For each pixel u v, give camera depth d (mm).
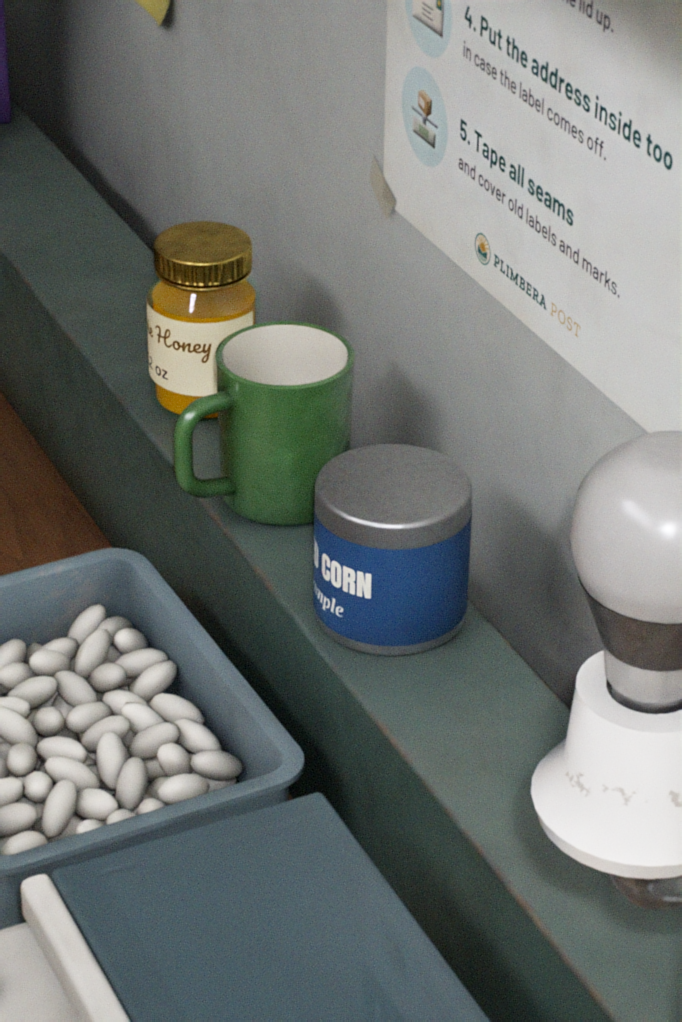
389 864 1270
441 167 1364
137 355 1567
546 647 1383
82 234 1716
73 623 1433
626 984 1080
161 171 1799
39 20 1989
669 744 752
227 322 1455
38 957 1090
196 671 1364
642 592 716
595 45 1177
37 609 1422
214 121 1676
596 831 767
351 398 1379
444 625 1289
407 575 1259
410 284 1441
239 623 1404
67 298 1633
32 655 1380
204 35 1657
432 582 1268
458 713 1247
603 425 1262
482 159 1315
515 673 1277
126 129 1850
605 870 770
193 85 1698
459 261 1370
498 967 1167
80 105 1940
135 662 1394
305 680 1324
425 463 1294
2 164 1815
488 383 1375
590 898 1128
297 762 1267
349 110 1465
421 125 1375
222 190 1692
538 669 1400
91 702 1357
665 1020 1061
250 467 1375
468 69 1306
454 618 1295
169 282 1452
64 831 1290
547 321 1289
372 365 1521
